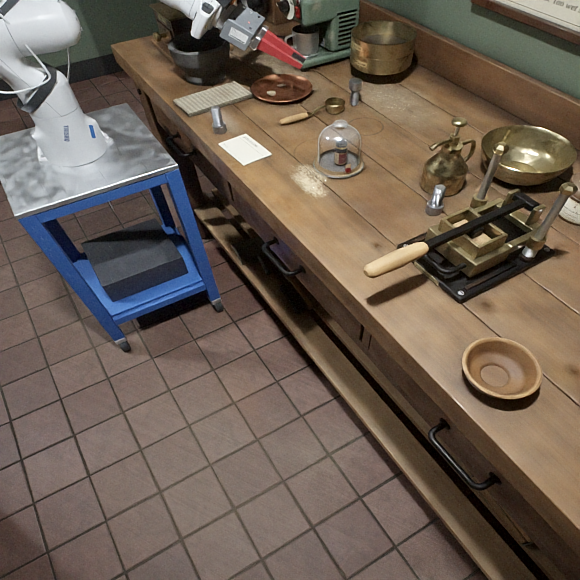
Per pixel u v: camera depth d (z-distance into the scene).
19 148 1.248
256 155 1.009
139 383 1.596
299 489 1.366
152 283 1.584
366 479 1.381
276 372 1.616
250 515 1.323
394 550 1.261
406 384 0.834
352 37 1.135
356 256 0.814
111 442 1.466
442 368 0.670
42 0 0.938
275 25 1.452
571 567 0.657
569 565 0.659
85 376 1.618
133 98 2.843
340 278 0.783
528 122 1.072
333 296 0.928
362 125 1.082
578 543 0.550
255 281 1.638
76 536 1.297
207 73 1.183
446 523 1.133
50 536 1.297
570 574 0.669
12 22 0.922
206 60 1.141
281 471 1.400
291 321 1.525
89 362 1.654
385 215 0.882
